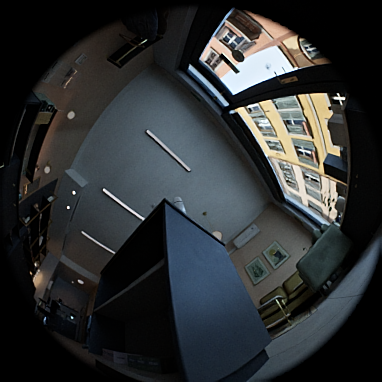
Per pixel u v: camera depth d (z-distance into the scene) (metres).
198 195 3.127
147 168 2.620
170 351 0.311
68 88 0.634
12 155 0.245
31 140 0.589
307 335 0.188
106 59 0.725
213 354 0.149
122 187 2.672
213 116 2.315
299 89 0.577
